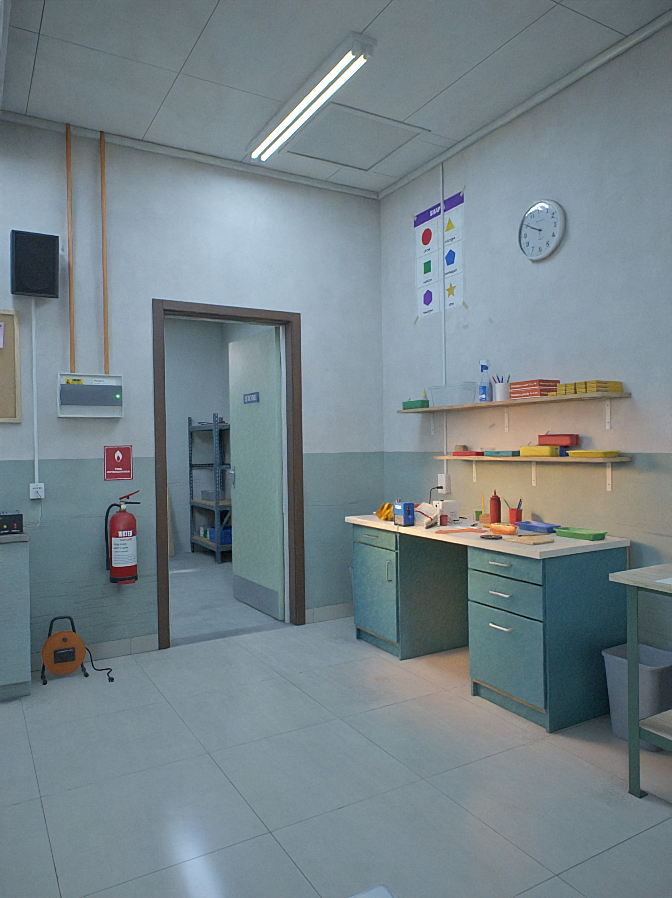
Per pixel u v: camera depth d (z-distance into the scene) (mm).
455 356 3920
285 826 2023
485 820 2038
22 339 3444
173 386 7218
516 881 1754
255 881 1770
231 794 2213
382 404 4612
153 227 3794
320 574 4357
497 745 2540
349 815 2077
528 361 3410
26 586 3066
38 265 3328
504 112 3477
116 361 3688
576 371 3142
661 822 2015
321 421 4361
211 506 6618
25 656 3064
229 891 1732
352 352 4485
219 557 6525
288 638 3985
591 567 2766
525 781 2268
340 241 4437
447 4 2612
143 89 3198
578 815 2058
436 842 1930
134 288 3738
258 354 4582
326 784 2269
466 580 3783
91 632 3619
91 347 3619
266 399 4484
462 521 3610
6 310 3386
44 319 3498
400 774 2329
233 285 4044
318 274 4350
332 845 1923
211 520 7440
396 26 2745
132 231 3733
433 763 2405
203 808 2130
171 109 3392
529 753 2471
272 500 4431
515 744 2546
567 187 3169
